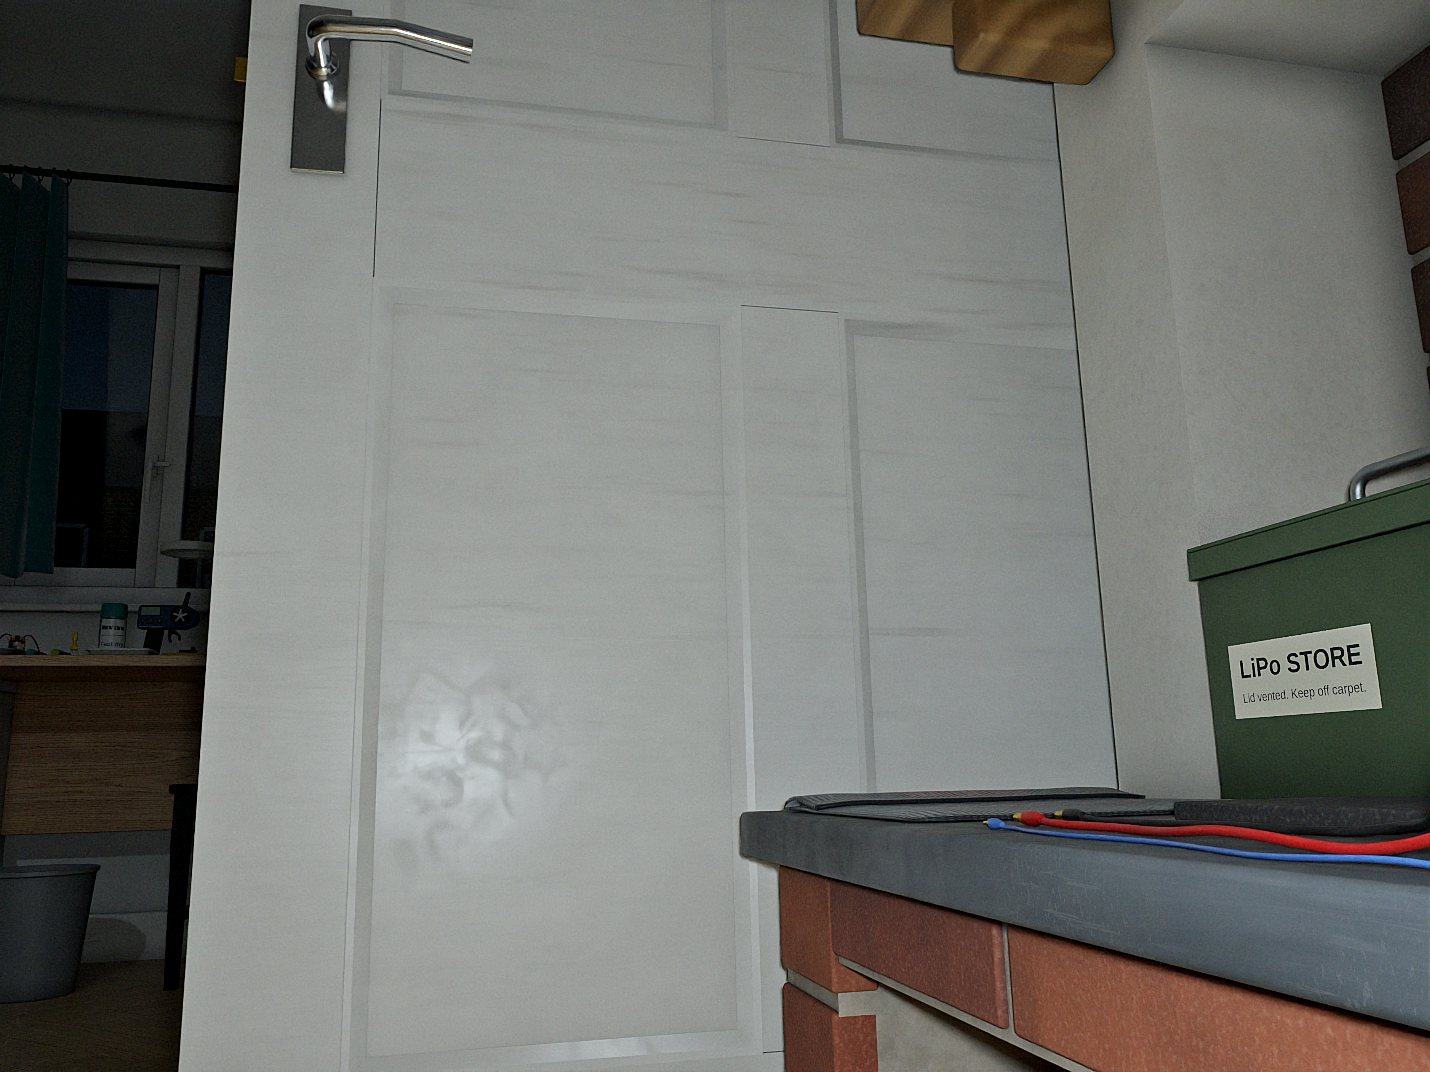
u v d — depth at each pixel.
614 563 0.904
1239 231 0.834
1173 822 0.461
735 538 0.926
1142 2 0.853
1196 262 0.819
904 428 0.987
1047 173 1.065
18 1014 2.273
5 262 3.155
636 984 0.843
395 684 0.848
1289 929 0.273
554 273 0.933
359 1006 0.794
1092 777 0.960
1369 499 0.603
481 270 0.919
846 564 0.939
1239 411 0.801
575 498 0.908
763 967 0.857
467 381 0.908
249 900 0.787
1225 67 0.863
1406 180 0.867
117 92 3.309
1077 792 0.759
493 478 0.896
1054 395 1.029
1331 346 0.831
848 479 0.956
